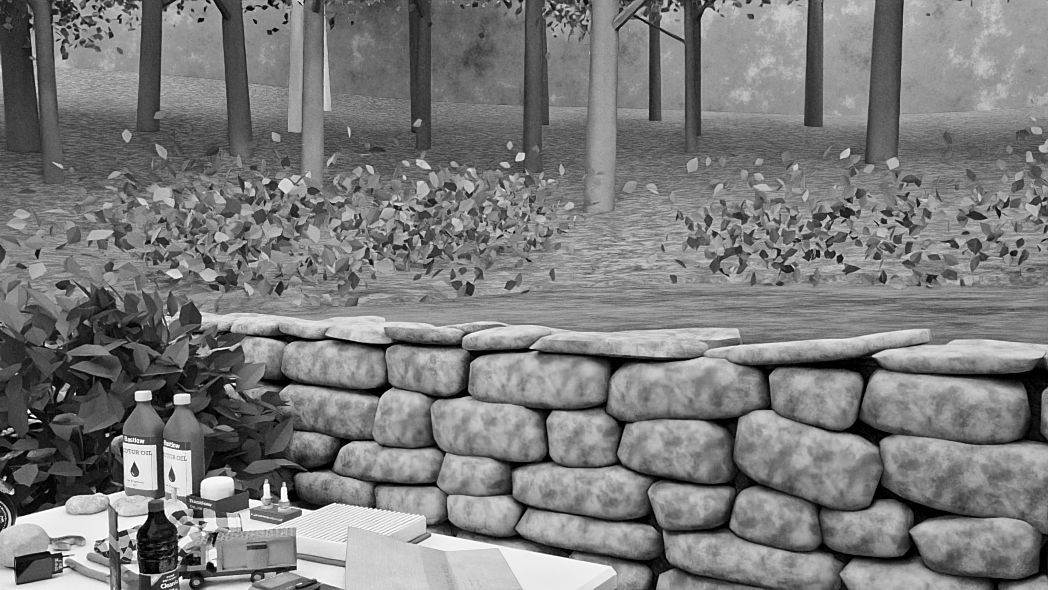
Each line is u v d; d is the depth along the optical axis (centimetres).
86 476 277.7
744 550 274.9
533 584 154.9
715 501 278.9
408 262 737.2
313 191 577.7
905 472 251.2
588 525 302.4
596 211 1110.9
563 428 303.1
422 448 340.6
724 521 281.3
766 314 468.1
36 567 157.9
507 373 314.7
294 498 384.4
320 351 358.9
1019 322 404.5
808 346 261.1
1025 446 238.1
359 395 354.6
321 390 361.9
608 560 302.5
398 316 481.9
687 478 283.0
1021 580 239.9
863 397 265.1
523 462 325.5
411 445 338.6
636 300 602.9
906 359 249.9
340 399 355.3
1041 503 233.0
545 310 516.0
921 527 251.4
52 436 274.4
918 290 693.1
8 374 262.0
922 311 476.9
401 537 173.3
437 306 562.4
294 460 368.2
